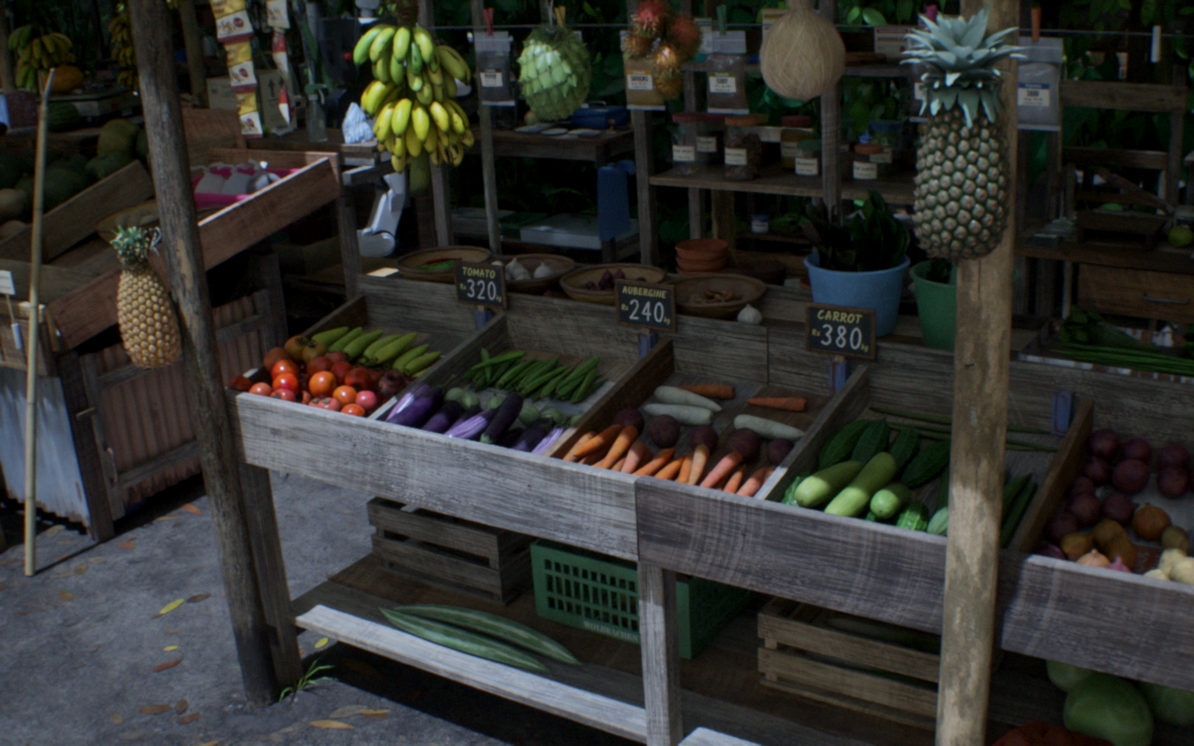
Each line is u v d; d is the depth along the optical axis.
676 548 2.345
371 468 2.730
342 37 6.020
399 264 3.371
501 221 6.663
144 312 2.693
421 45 2.167
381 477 2.721
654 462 2.457
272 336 4.580
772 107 6.633
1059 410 2.383
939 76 1.617
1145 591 1.875
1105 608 1.920
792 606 3.080
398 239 7.107
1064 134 5.415
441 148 2.349
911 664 2.543
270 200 4.473
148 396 4.185
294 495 4.343
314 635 3.467
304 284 5.123
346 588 3.290
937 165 1.637
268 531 3.095
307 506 4.254
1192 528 2.121
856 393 2.576
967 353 1.827
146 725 3.088
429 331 3.251
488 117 6.202
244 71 2.482
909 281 4.363
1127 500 2.133
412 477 2.668
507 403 2.685
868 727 2.601
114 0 13.413
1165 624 1.873
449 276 3.258
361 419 2.722
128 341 2.731
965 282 1.799
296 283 5.147
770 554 2.235
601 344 2.968
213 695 3.203
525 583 3.241
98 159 4.826
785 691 2.745
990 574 1.942
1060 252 3.664
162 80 2.614
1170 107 3.696
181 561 3.921
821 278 2.684
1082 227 3.694
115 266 4.382
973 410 1.850
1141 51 5.675
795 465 2.374
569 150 6.152
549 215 7.878
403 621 3.053
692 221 4.712
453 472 2.597
